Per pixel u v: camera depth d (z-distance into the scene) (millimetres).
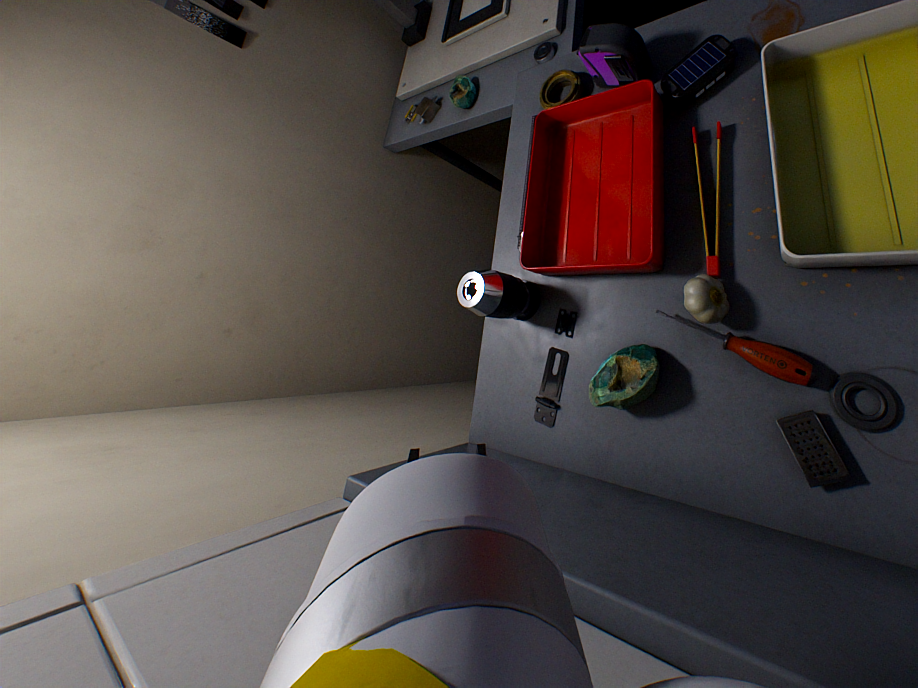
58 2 559
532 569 92
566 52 742
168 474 368
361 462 436
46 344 524
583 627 203
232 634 183
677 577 226
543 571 95
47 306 527
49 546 247
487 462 143
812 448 293
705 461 337
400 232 1041
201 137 688
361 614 75
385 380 964
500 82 825
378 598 78
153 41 644
